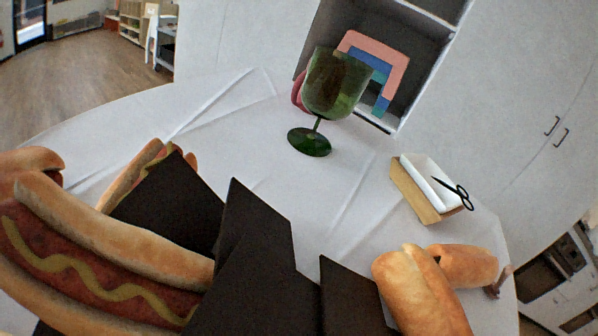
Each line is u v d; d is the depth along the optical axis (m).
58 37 1.740
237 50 1.051
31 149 0.072
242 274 0.091
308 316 0.098
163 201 0.118
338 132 0.374
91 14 2.255
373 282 0.163
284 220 0.181
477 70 0.570
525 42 0.401
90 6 2.184
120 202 0.089
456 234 0.273
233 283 0.083
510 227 0.728
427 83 0.739
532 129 0.523
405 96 1.340
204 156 0.222
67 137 0.147
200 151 0.225
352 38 0.821
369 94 1.220
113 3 2.743
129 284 0.051
